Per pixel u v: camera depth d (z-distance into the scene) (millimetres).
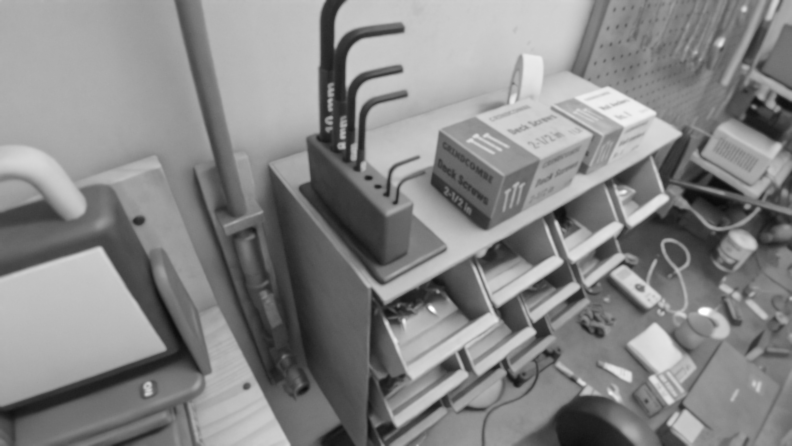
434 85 438
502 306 525
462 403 545
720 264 1397
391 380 452
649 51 646
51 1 204
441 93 452
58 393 244
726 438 843
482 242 316
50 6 205
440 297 401
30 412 232
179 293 241
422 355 341
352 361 392
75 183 273
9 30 197
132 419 245
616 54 584
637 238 1483
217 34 278
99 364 222
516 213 337
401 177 366
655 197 516
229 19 276
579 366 1101
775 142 1241
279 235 437
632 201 547
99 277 186
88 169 277
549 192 353
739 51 871
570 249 457
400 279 285
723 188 1560
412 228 313
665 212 1464
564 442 848
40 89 228
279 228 431
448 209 340
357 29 243
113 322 208
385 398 448
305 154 381
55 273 172
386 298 272
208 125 284
